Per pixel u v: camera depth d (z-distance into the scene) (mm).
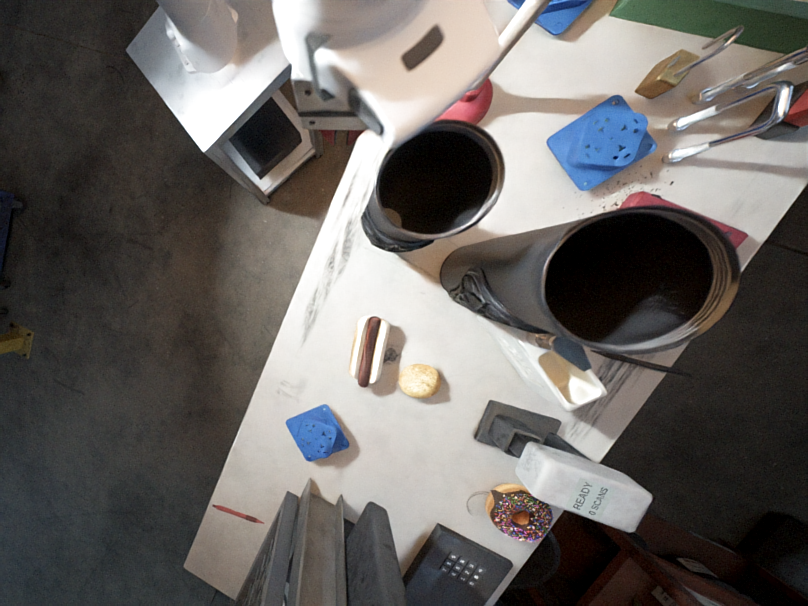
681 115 478
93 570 2395
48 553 2505
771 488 1281
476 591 641
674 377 1316
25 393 2332
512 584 1169
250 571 772
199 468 2011
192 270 1836
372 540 495
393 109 167
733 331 1247
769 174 462
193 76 847
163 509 2134
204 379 1913
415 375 600
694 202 487
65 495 2366
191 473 2033
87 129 1894
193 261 1826
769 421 1255
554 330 289
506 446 537
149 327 1967
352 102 182
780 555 1222
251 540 787
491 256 390
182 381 1957
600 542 1298
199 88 847
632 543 1030
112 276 1989
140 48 876
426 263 598
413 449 651
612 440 558
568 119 514
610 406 552
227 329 1828
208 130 856
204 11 673
